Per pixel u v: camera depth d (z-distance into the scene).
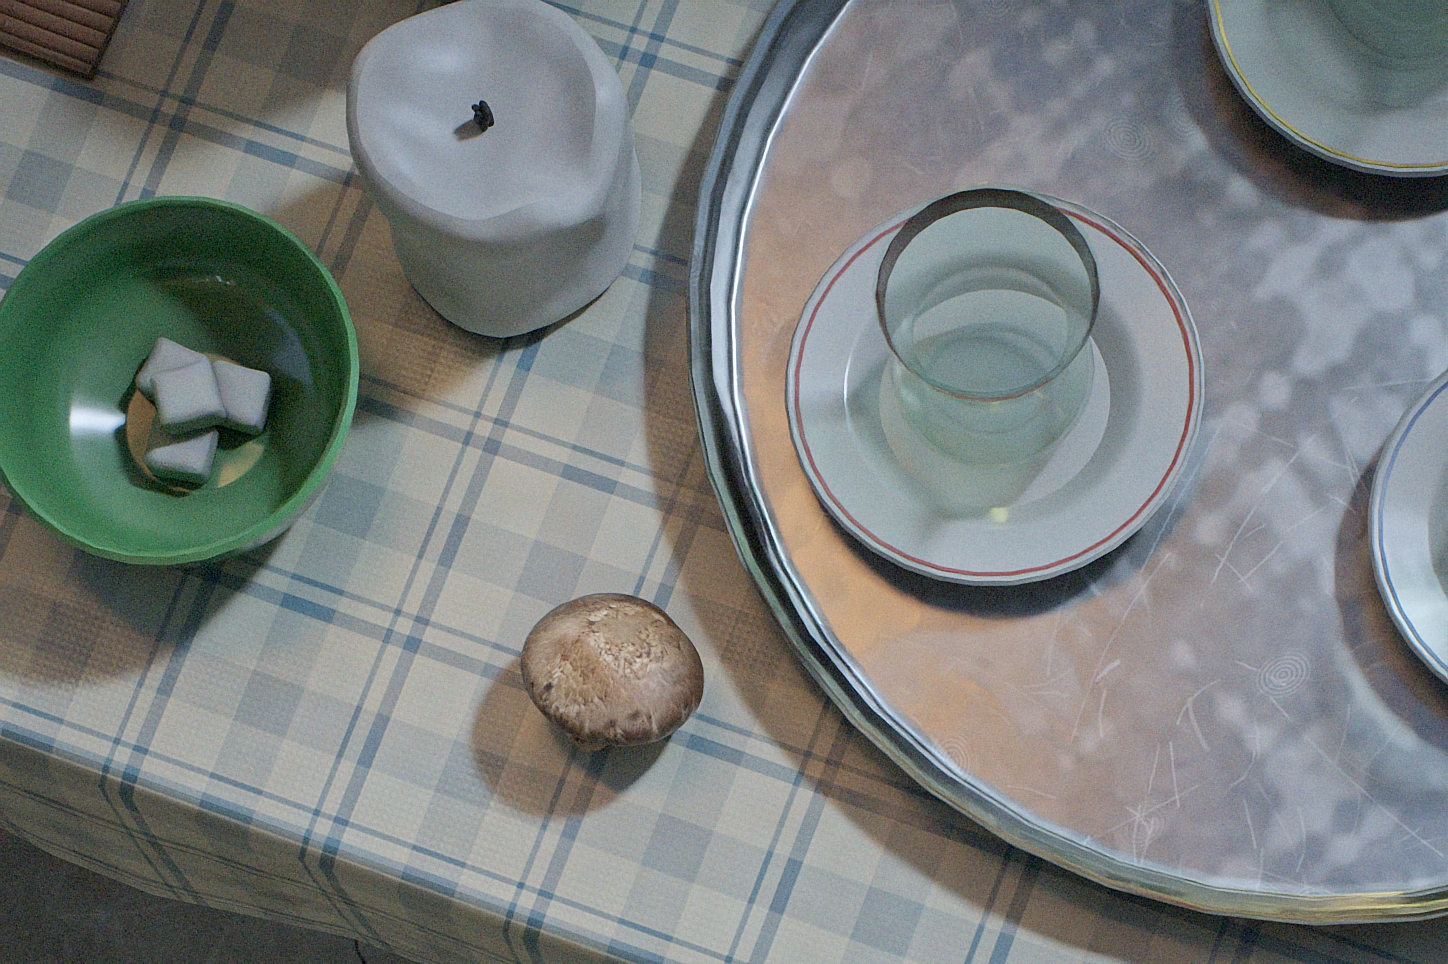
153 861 1.112
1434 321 1.029
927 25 1.058
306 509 1.023
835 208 1.051
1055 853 0.993
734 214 1.047
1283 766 1.011
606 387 1.051
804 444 1.022
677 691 1.003
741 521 1.019
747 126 1.042
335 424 1.034
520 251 0.995
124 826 1.080
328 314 1.024
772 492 1.038
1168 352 1.018
